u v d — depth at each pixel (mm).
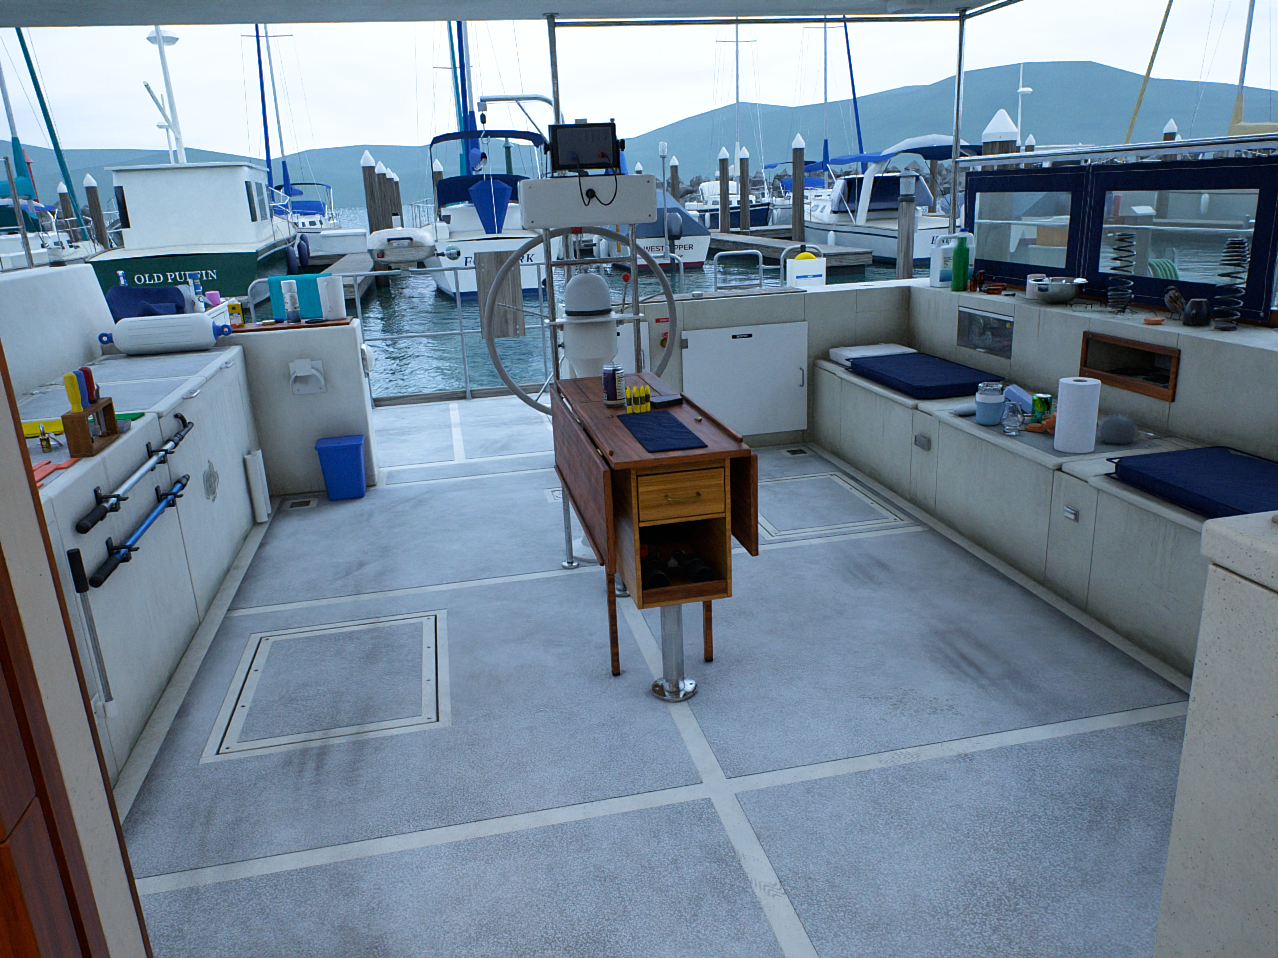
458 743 2466
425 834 2122
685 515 2344
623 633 3033
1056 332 3862
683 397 2863
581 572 3542
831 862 1970
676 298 4856
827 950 1746
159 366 3888
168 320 4184
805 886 1907
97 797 511
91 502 2401
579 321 3318
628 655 2889
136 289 5095
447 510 4314
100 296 4450
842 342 5033
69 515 2258
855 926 1799
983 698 2557
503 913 1874
